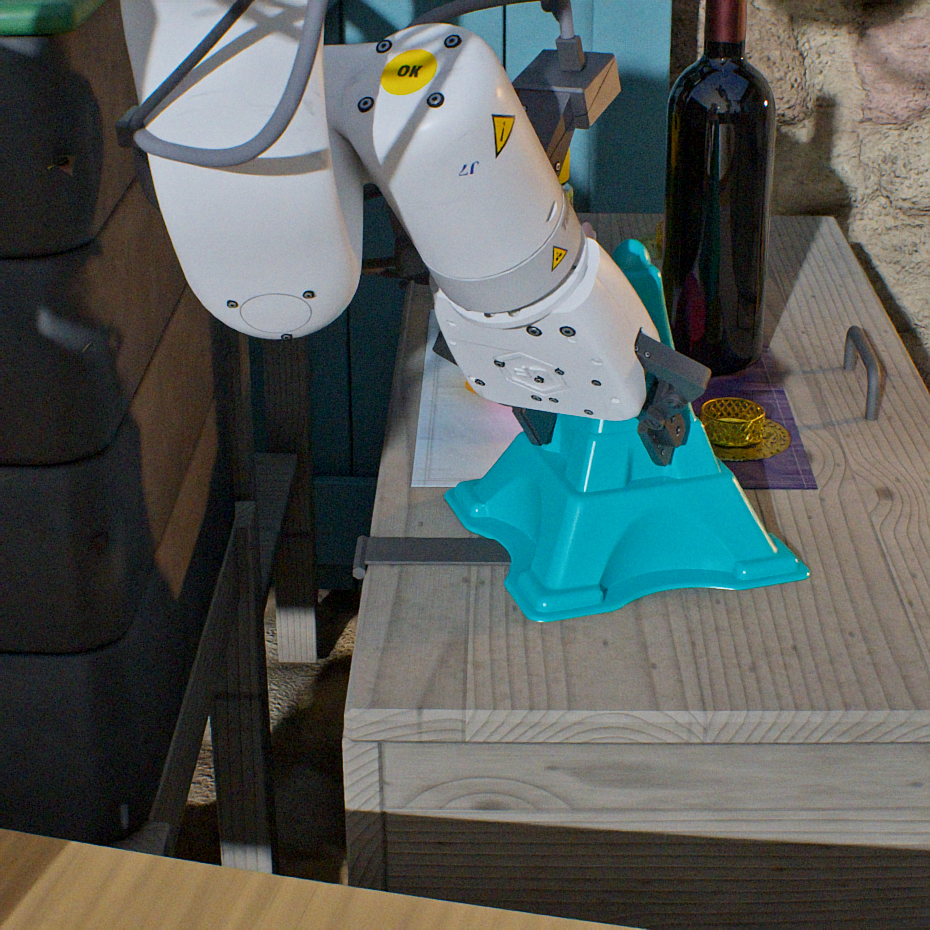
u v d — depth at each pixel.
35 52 0.804
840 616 1.007
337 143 0.824
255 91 0.721
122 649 0.946
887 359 1.351
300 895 0.818
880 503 1.134
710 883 0.972
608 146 1.790
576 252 0.891
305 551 1.876
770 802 0.950
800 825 0.956
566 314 0.895
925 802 0.948
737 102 1.236
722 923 0.984
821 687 0.941
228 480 1.296
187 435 1.124
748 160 1.253
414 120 0.789
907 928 0.984
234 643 1.375
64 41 0.811
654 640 0.986
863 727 0.920
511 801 0.952
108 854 0.844
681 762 0.940
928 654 0.970
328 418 1.958
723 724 0.921
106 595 0.926
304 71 0.654
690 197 1.269
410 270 0.892
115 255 0.906
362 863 0.971
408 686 0.944
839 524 1.108
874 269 1.987
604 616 1.009
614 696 0.935
